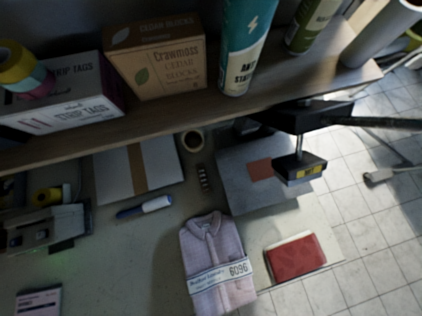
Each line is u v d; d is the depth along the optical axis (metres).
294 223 0.568
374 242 1.374
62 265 0.519
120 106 0.252
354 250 1.354
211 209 0.575
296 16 0.261
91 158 0.618
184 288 0.508
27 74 0.179
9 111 0.198
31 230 0.443
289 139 0.577
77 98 0.205
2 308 0.485
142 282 0.510
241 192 0.522
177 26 0.189
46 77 0.199
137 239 0.544
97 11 0.226
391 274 1.311
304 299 1.251
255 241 0.550
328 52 0.312
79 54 0.224
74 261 0.523
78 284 0.505
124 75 0.212
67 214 0.494
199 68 0.235
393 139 1.646
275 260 0.511
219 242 0.505
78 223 0.524
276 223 0.567
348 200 1.467
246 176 0.537
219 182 0.603
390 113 1.730
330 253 0.544
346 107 0.229
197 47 0.200
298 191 0.527
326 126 0.238
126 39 0.182
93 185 0.590
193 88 0.276
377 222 1.420
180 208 0.574
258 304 1.237
